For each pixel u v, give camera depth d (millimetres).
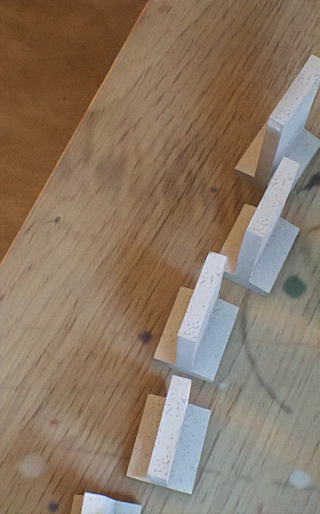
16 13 1538
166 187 424
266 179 408
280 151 389
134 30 459
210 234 415
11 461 376
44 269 409
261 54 452
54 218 419
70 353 394
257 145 422
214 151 431
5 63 1499
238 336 396
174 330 388
